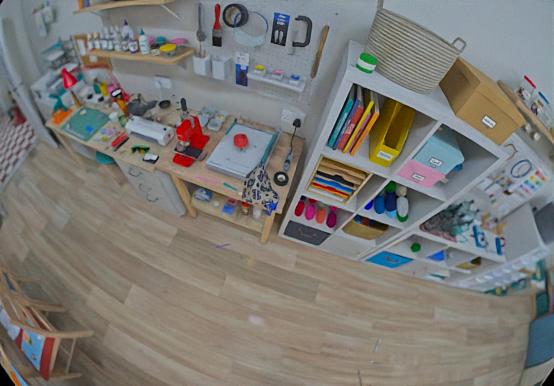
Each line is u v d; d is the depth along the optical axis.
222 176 1.090
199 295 1.391
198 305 1.349
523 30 0.382
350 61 0.617
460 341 1.336
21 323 0.414
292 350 1.268
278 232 1.755
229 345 1.229
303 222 1.448
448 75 0.650
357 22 0.735
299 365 1.209
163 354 1.097
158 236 1.579
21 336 0.497
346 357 1.267
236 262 1.582
